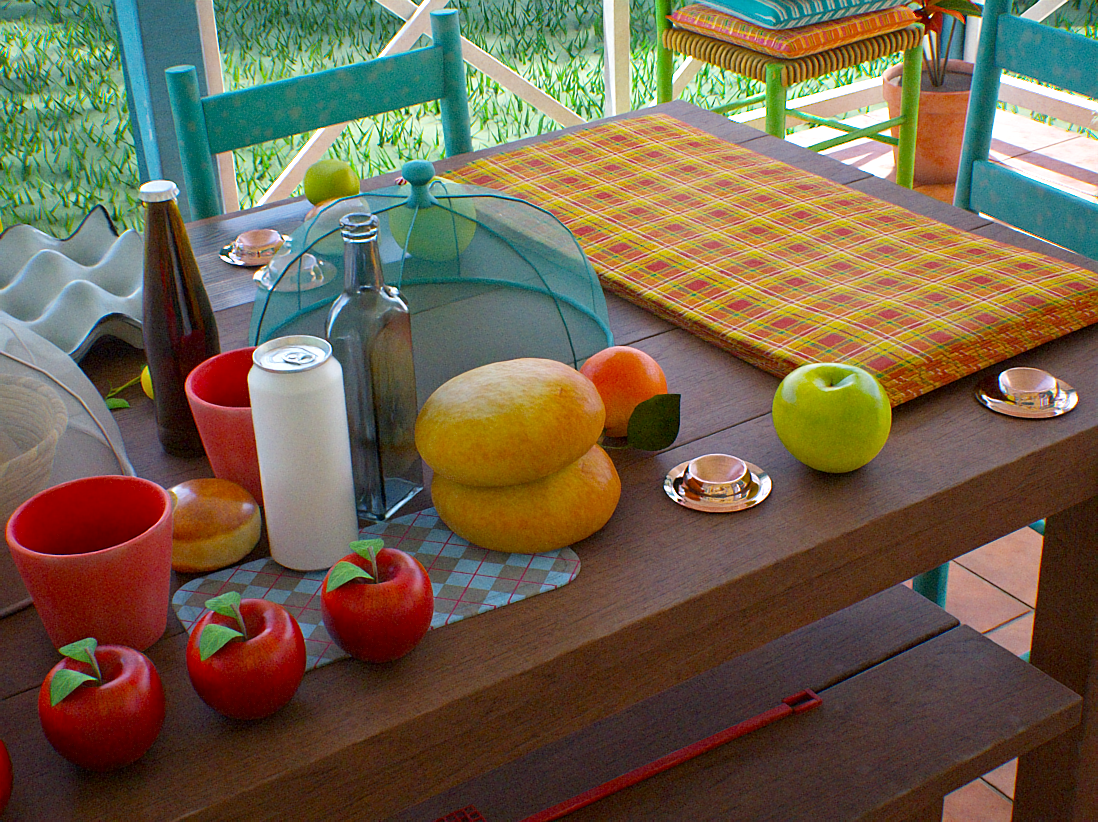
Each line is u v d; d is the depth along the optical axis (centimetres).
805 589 138.1
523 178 191.1
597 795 147.6
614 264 170.4
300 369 117.8
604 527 130.1
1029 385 146.7
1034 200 207.9
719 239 173.8
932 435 140.8
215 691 107.6
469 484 124.7
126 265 170.1
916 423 142.7
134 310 163.0
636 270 168.8
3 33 538.0
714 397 148.1
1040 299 156.3
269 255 177.5
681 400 147.8
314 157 339.7
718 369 152.7
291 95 195.1
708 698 159.6
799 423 132.5
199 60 314.2
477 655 116.4
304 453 120.1
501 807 147.5
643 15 526.7
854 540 129.3
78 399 130.3
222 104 190.5
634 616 119.7
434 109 461.2
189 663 108.7
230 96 190.7
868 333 151.4
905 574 144.8
